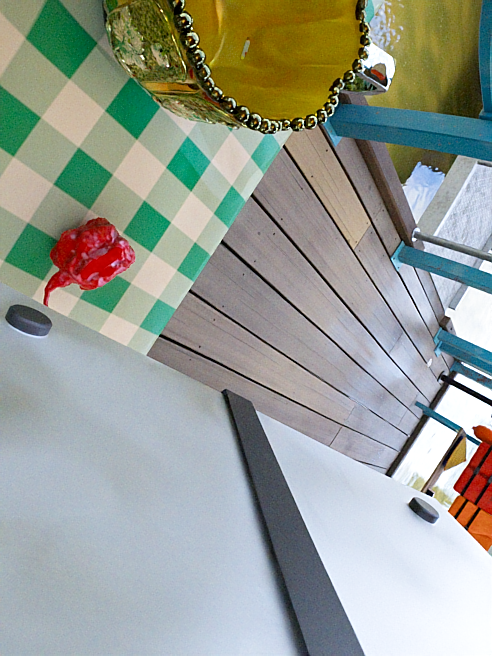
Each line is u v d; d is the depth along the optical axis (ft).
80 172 0.711
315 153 4.463
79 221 0.747
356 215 5.480
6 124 0.596
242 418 0.210
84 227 0.698
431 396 11.826
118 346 0.217
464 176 7.036
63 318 0.210
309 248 5.110
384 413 9.664
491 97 3.084
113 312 0.875
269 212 4.388
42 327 0.171
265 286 4.848
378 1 0.990
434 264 6.265
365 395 8.402
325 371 6.789
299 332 5.765
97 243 0.692
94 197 0.747
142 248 0.856
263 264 4.661
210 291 4.287
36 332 0.170
